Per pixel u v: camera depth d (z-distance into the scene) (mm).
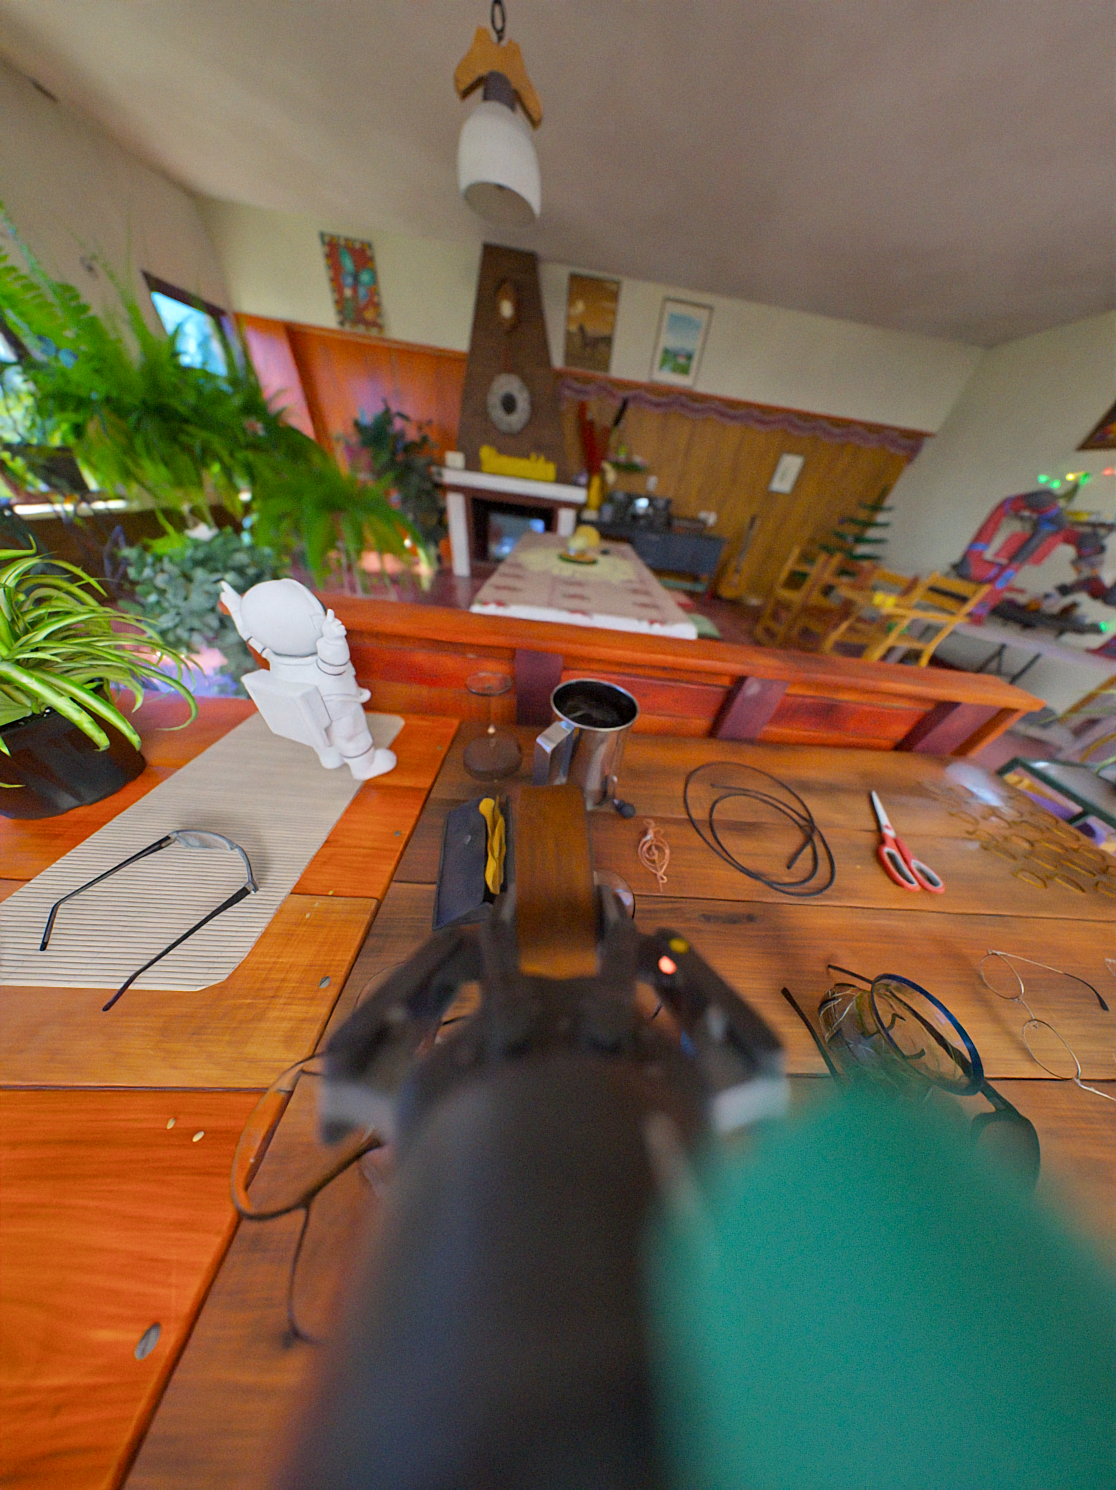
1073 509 2612
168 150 2336
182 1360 180
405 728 608
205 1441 167
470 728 635
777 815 550
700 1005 113
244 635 386
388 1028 98
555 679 699
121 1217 209
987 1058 327
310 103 1858
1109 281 2252
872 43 1296
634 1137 52
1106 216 1823
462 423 3380
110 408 1594
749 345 3263
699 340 3236
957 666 3263
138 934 319
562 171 2043
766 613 3286
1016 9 1161
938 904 455
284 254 2929
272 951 324
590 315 3138
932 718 766
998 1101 274
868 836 537
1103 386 2520
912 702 761
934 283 2509
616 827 493
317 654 404
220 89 1855
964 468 3367
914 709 785
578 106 1671
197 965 306
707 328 3181
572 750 442
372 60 1606
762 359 3321
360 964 327
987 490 3164
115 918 327
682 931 387
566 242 2662
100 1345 180
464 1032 95
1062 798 1900
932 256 2264
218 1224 211
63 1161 222
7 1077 246
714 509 4217
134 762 453
